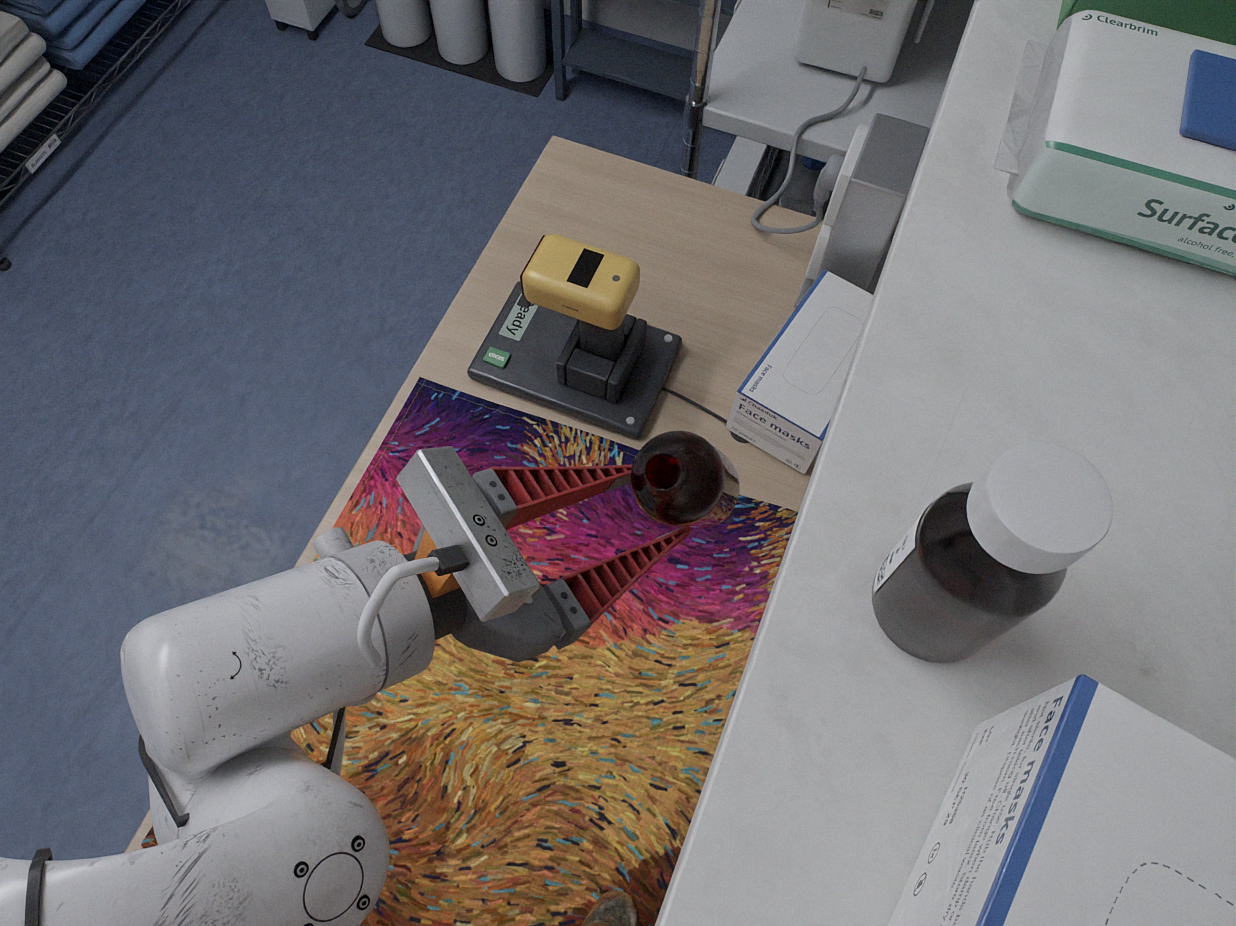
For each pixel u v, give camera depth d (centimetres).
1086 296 42.5
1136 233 42.1
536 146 235.1
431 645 46.8
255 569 183.2
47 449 195.5
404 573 41.0
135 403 200.6
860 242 97.1
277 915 36.1
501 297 108.4
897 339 41.4
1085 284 42.8
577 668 88.2
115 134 236.8
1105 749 25.4
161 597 180.7
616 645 89.5
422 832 81.9
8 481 192.0
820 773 32.9
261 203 226.4
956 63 49.5
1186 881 23.9
